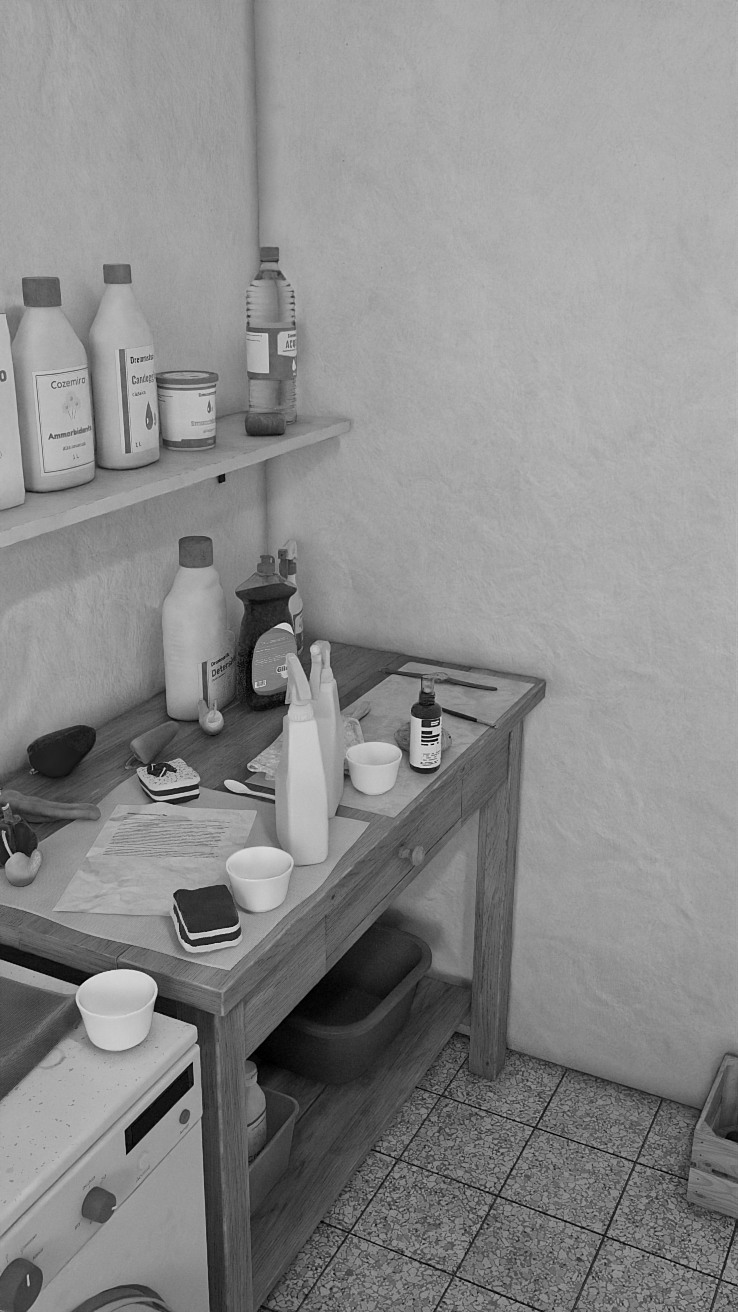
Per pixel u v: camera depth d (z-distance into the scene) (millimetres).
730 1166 2226
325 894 1640
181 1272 1460
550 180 2090
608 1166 2377
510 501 2299
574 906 2509
